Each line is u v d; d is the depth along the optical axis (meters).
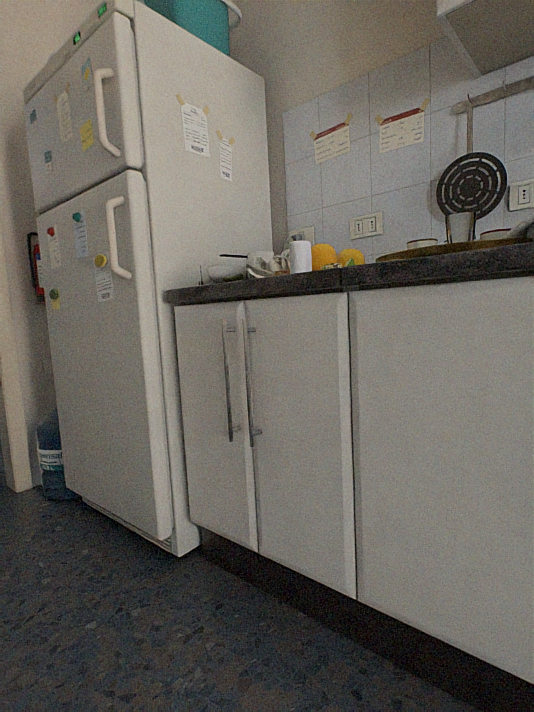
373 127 1.360
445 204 1.209
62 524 1.640
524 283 0.630
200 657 0.965
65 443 1.658
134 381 1.247
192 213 1.312
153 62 1.186
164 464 1.260
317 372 0.902
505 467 0.675
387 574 0.846
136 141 1.152
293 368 0.946
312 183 1.540
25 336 1.989
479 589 0.726
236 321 1.051
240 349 1.056
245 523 1.120
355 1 1.358
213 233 1.382
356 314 0.823
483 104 1.145
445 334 0.713
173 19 1.346
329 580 0.949
